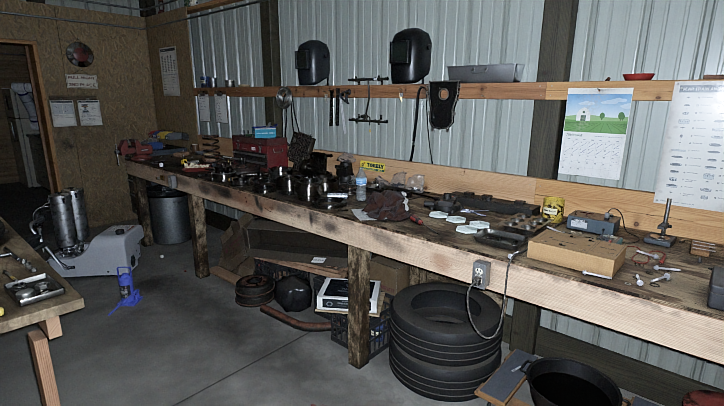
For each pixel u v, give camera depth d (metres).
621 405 1.979
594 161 2.059
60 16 4.388
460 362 2.092
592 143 2.051
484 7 2.428
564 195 2.189
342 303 2.472
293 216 2.497
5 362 2.457
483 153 2.596
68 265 3.528
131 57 4.955
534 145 2.282
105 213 5.022
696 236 1.851
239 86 3.980
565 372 2.142
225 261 3.754
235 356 2.528
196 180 3.230
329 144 3.492
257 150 3.510
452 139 2.719
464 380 2.103
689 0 1.831
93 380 2.307
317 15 3.316
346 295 2.499
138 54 5.006
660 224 1.841
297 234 3.176
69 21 4.452
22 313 1.327
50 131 4.486
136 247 3.928
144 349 2.591
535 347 2.556
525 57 2.327
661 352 2.146
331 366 2.440
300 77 3.177
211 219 5.009
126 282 3.101
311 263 2.898
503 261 1.650
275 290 3.099
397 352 2.275
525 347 2.532
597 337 2.358
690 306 1.275
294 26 3.514
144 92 5.127
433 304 2.692
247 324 2.882
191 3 4.355
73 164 4.694
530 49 2.302
